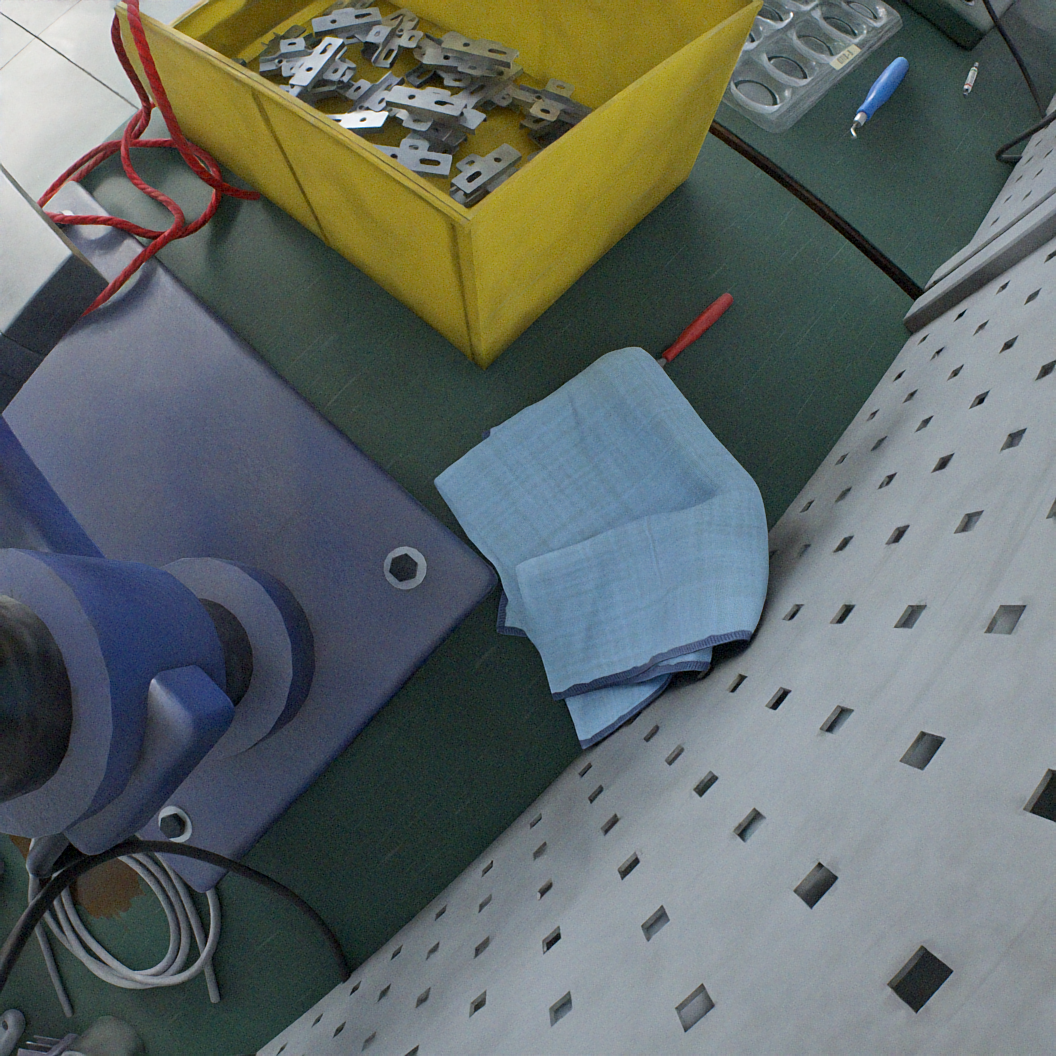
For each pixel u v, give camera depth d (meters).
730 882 0.128
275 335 0.347
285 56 0.339
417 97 0.318
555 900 0.196
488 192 0.348
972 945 0.063
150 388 0.307
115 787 0.140
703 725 0.217
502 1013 0.154
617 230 0.336
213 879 0.277
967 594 0.130
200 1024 0.296
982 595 0.124
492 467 0.329
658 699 0.283
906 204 0.362
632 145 0.249
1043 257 0.212
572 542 0.325
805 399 0.343
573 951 0.157
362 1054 0.194
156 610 0.171
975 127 0.376
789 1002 0.083
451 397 0.342
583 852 0.212
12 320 0.140
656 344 0.347
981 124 0.376
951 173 0.368
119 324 0.311
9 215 0.144
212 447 0.302
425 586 0.294
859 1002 0.072
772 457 0.339
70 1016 0.287
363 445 0.339
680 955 0.119
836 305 0.351
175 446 0.303
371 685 0.289
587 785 0.269
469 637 0.327
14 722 0.110
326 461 0.301
